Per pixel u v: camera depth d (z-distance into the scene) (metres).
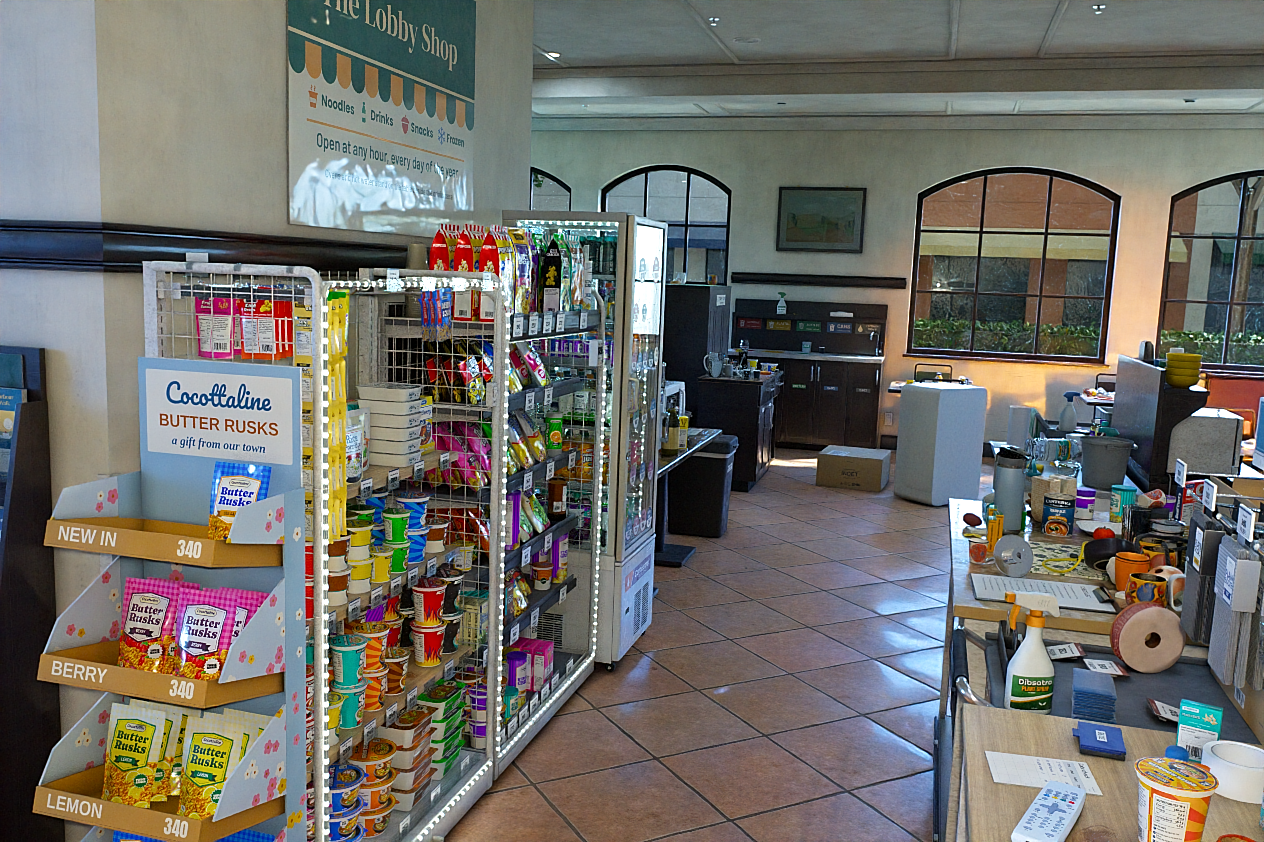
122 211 2.382
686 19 6.593
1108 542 2.640
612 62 8.013
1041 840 1.341
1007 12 6.147
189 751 2.155
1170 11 5.996
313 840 2.490
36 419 2.394
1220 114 9.241
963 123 9.912
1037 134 9.765
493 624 3.229
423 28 3.647
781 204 10.477
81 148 2.316
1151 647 2.151
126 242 2.369
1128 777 1.573
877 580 5.828
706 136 10.626
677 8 6.332
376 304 3.256
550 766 3.492
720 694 4.149
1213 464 4.455
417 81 3.633
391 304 3.326
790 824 3.175
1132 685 2.082
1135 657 2.146
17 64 2.337
